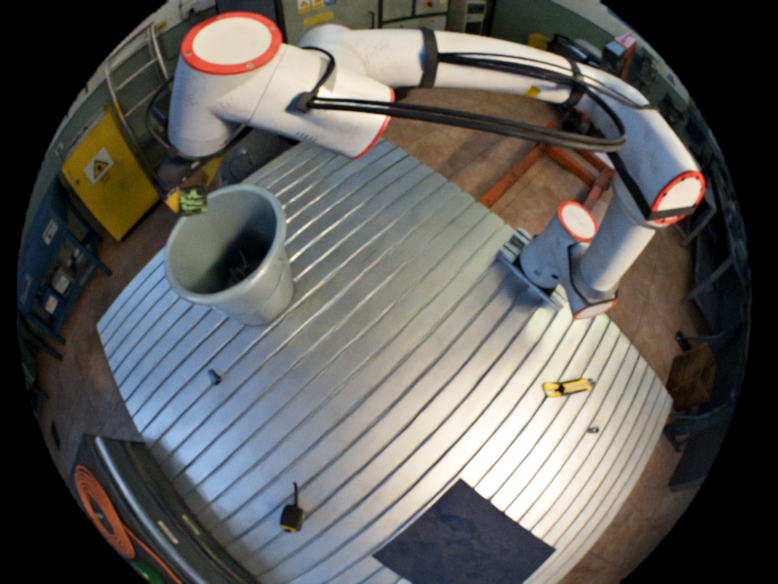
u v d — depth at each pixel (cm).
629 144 24.7
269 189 96.2
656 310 161.9
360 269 85.2
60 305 132.5
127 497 41.8
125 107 126.2
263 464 65.2
